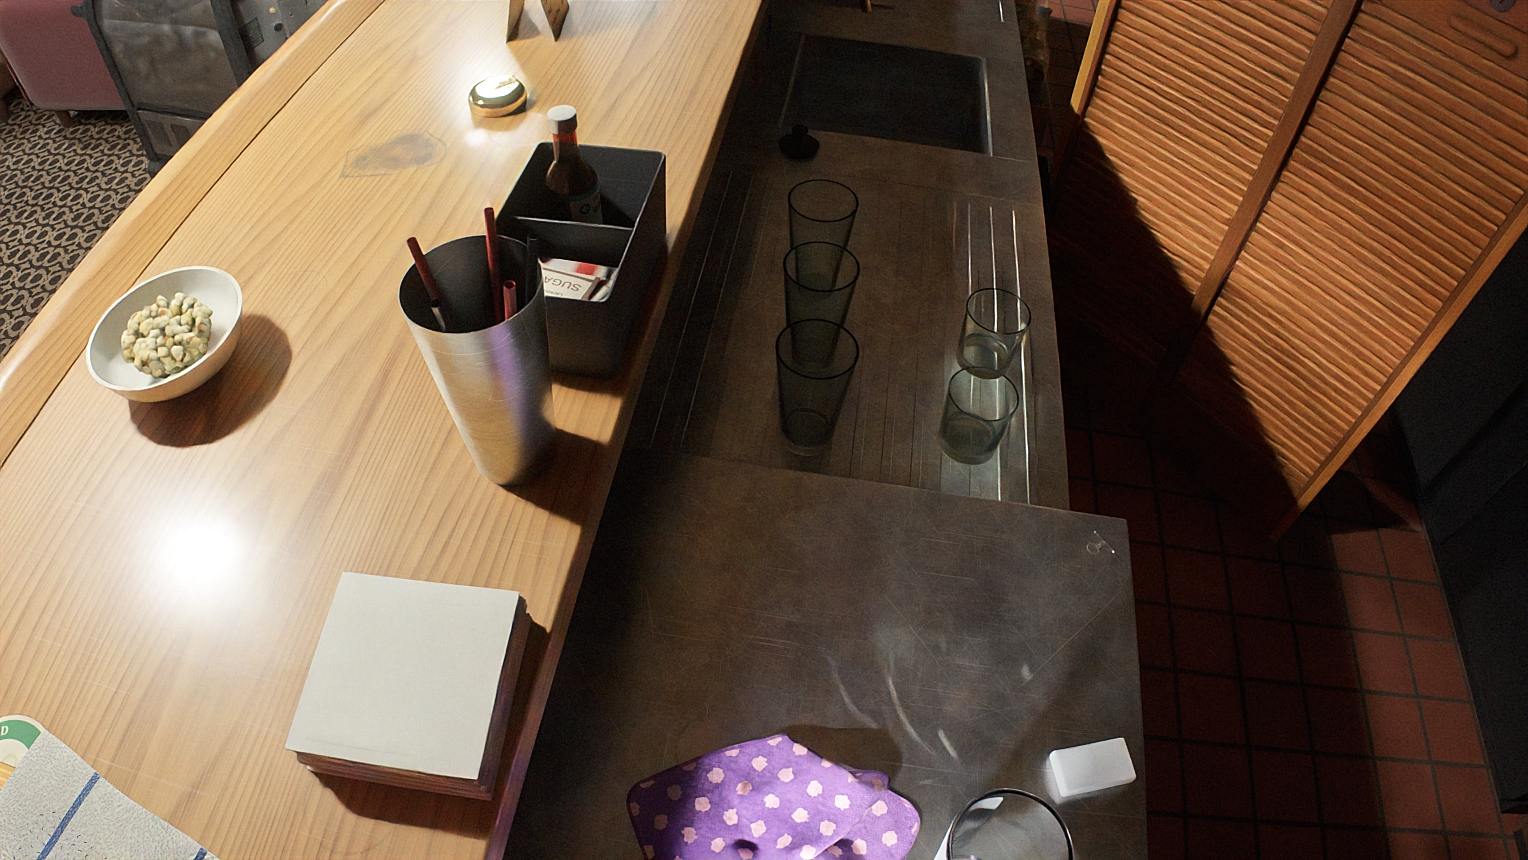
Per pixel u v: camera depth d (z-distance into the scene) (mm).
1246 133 1500
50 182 2698
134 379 699
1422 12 1134
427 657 537
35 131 2920
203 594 596
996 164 1423
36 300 2322
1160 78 1577
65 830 481
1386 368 1503
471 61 1044
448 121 959
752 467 938
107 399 705
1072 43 3315
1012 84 1590
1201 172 1625
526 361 561
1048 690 794
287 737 537
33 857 468
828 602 846
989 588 858
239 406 703
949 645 821
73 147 2831
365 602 557
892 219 1321
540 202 804
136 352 676
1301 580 1851
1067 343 2133
